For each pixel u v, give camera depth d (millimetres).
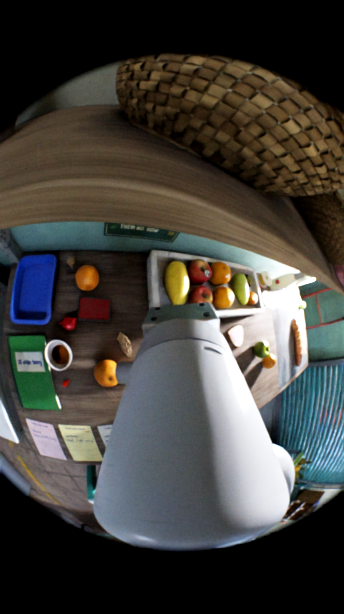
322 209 122
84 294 386
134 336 424
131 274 465
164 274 458
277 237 70
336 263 168
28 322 262
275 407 1632
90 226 326
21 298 282
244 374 567
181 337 87
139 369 73
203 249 531
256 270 771
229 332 570
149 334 108
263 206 75
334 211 107
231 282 603
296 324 817
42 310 313
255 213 64
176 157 50
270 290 798
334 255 152
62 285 359
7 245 203
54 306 336
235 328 589
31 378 241
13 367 216
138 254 492
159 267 495
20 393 203
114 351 388
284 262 101
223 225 60
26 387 222
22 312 277
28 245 291
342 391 815
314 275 138
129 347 395
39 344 281
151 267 442
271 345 691
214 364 67
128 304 439
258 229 63
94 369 317
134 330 429
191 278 493
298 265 107
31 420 194
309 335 1421
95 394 329
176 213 51
